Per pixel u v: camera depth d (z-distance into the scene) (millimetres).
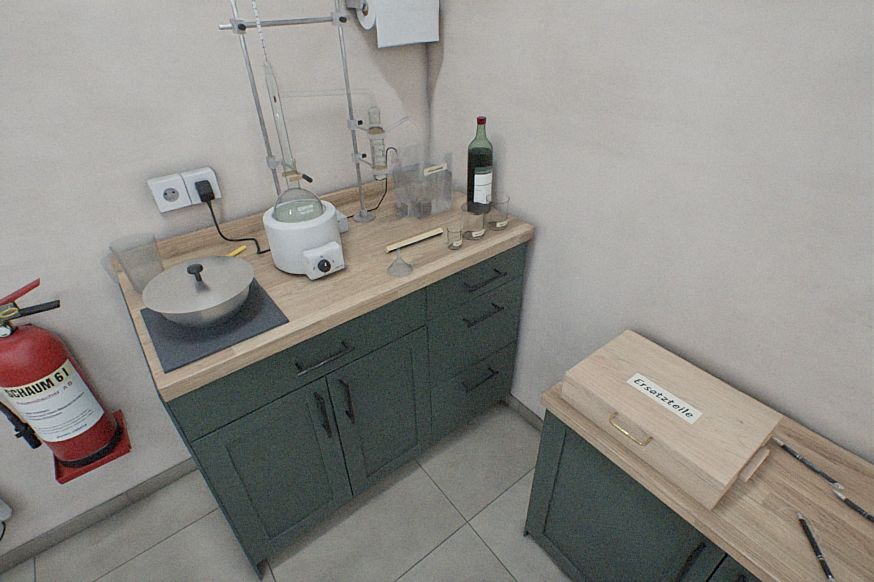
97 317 1306
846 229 836
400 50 1504
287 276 1226
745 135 906
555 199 1354
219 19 1165
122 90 1110
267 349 1014
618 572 1174
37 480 1414
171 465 1691
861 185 797
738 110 900
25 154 1056
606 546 1174
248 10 1194
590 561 1262
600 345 1429
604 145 1160
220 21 1168
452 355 1520
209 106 1238
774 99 849
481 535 1535
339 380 1237
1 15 941
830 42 762
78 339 1302
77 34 1020
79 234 1189
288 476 1299
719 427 912
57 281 1207
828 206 844
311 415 1235
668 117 1010
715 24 879
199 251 1347
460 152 1624
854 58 747
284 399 1146
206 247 1366
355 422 1297
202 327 1022
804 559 789
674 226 1092
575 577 1345
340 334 1163
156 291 993
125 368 1421
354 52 1413
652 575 1069
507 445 1823
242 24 1031
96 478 1530
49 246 1162
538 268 1524
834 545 807
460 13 1382
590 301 1394
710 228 1027
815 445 973
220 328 1036
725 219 994
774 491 890
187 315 956
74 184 1136
